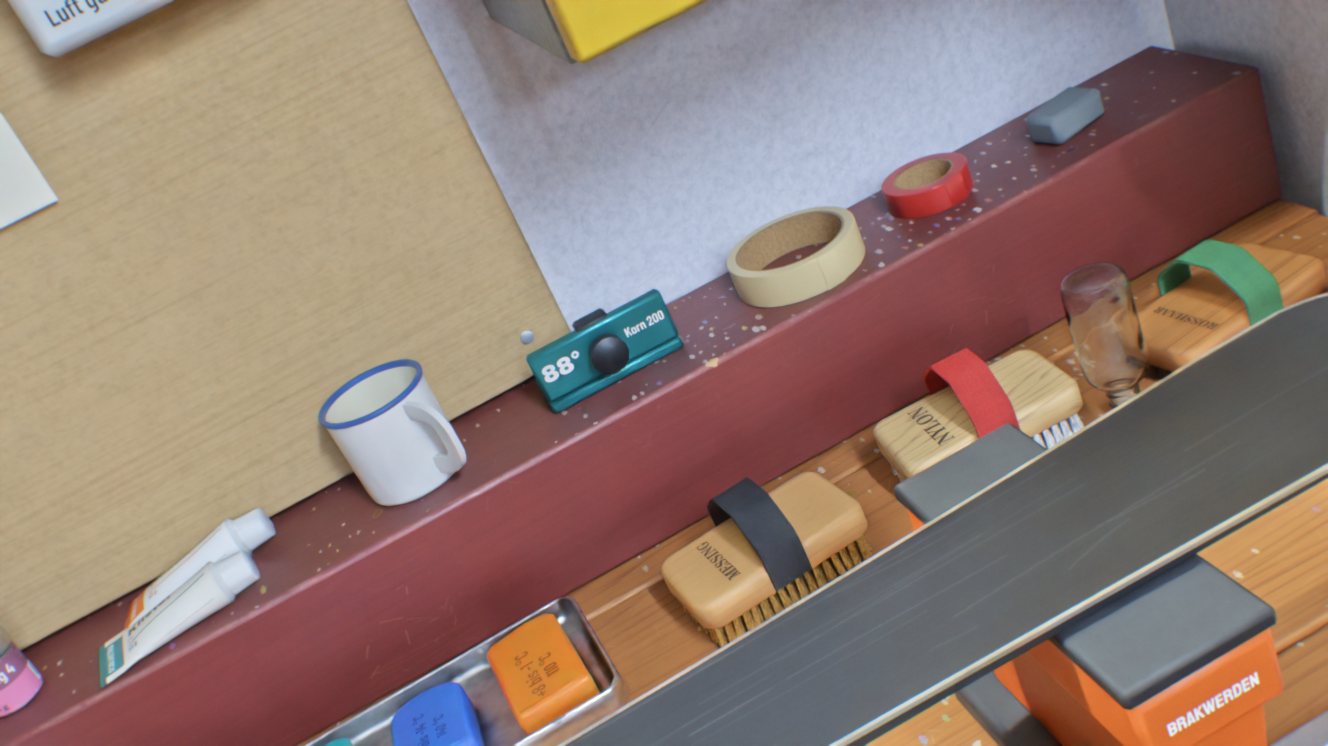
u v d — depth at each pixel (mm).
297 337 909
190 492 926
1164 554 501
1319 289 849
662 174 968
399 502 895
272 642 871
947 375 838
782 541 797
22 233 834
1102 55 1041
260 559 915
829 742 492
